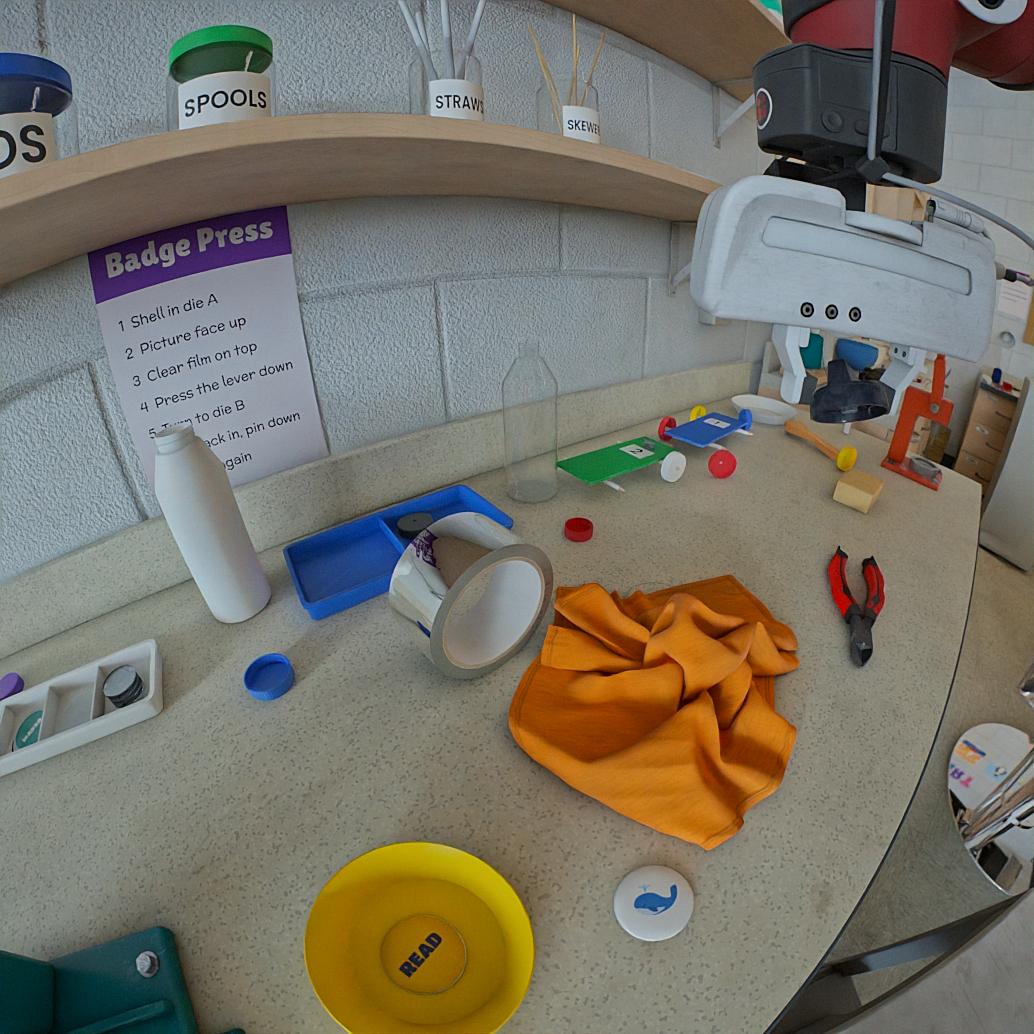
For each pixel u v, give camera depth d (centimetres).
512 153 27.2
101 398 31.7
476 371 57.2
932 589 35.4
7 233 12.0
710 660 26.6
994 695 85.6
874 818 18.6
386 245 42.9
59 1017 6.8
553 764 24.1
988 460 168.8
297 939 15.3
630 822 21.8
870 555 41.4
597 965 14.9
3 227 11.1
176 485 28.5
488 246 49.8
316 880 18.5
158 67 19.1
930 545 42.0
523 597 33.6
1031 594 117.6
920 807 67.2
